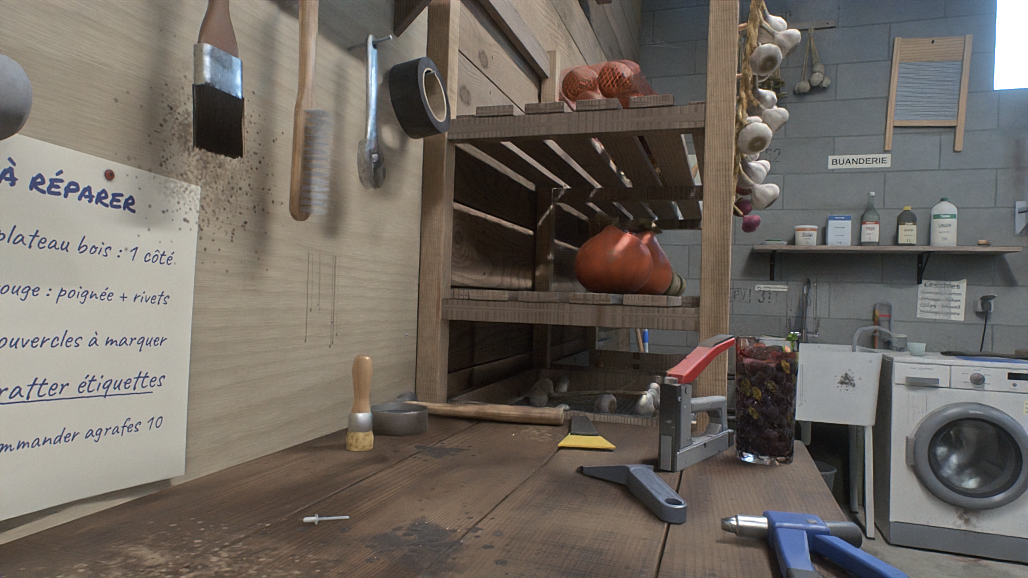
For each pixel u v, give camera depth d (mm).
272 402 766
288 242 786
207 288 665
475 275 1466
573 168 1579
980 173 3408
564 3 2165
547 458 782
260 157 735
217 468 686
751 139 1082
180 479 640
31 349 497
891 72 3518
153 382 602
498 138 1144
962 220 3428
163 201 610
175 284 625
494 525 548
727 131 1015
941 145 3464
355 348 935
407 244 1079
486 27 1484
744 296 3746
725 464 781
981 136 3410
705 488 678
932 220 3342
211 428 676
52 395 513
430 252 1166
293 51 785
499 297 1124
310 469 699
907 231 3363
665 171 1579
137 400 586
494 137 1139
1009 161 3371
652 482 625
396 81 968
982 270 3396
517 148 1441
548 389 1645
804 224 3657
